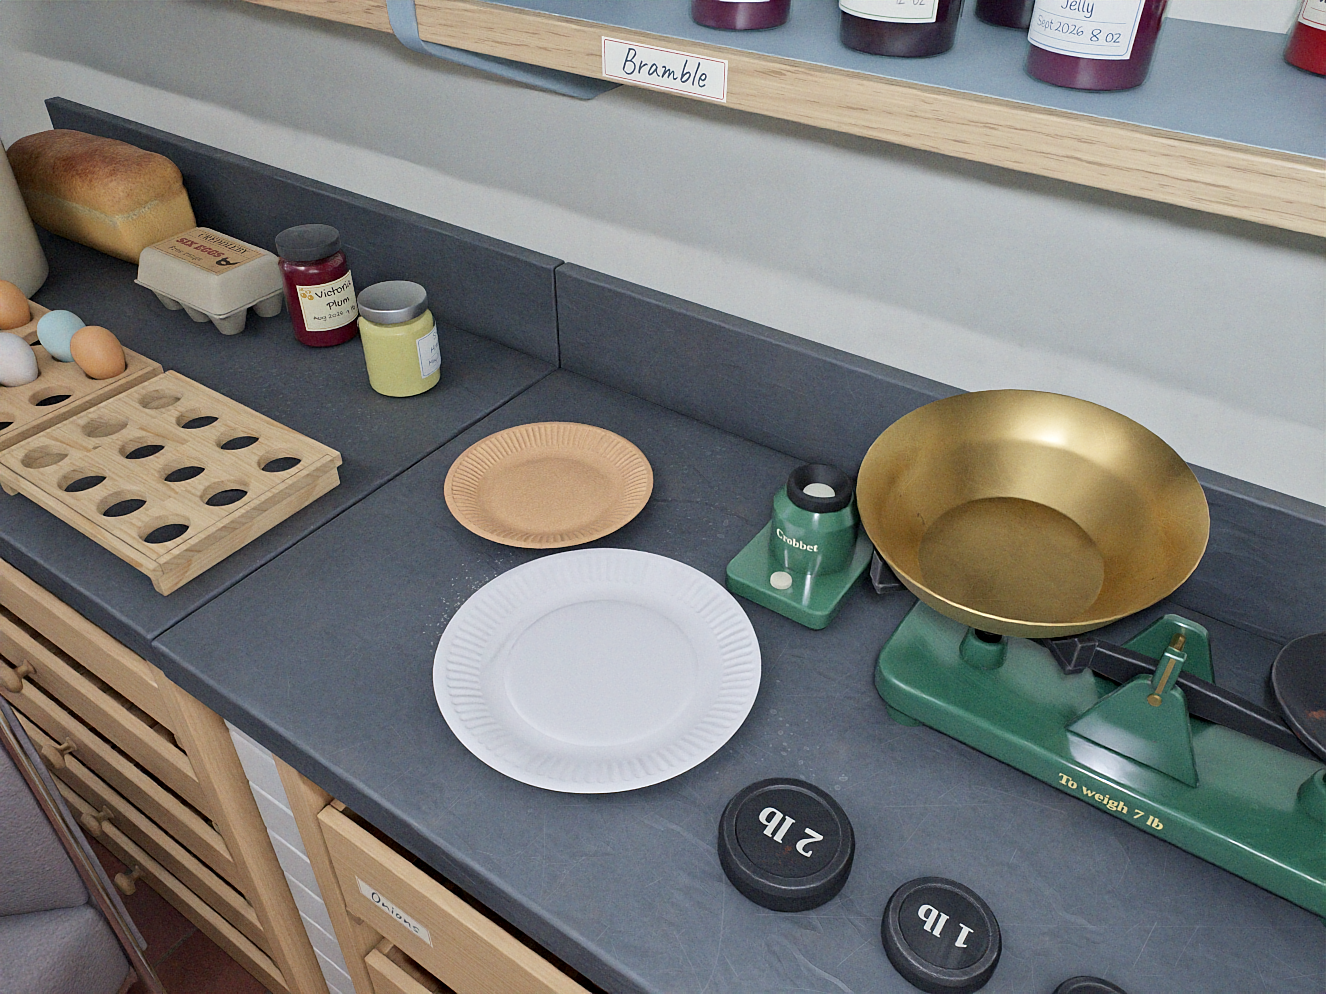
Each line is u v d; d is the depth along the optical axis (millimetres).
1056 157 480
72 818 937
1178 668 575
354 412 996
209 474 859
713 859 616
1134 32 479
